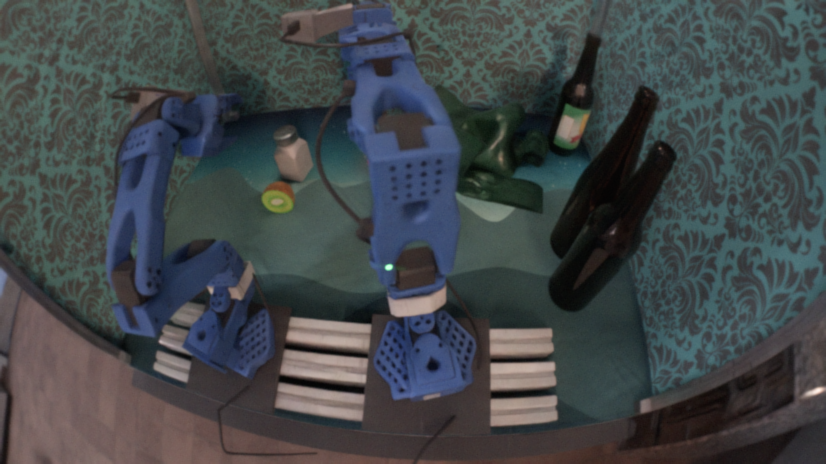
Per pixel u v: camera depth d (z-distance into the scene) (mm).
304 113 675
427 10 490
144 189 173
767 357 132
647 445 712
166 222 511
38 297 168
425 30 528
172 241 486
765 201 163
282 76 611
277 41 534
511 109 539
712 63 200
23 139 112
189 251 277
